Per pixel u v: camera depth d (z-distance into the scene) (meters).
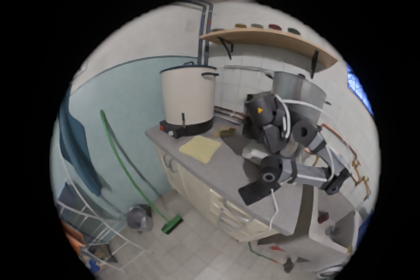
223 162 0.484
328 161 0.160
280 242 0.469
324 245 0.187
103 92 0.258
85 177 0.265
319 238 0.229
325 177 0.192
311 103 0.209
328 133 0.379
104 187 0.527
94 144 0.363
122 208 0.756
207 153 0.513
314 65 0.173
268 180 0.290
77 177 0.248
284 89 0.253
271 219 0.291
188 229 0.999
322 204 0.556
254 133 0.280
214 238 0.946
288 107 0.277
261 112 0.192
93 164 0.393
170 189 1.351
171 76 0.369
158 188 1.147
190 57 0.590
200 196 0.702
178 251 0.795
